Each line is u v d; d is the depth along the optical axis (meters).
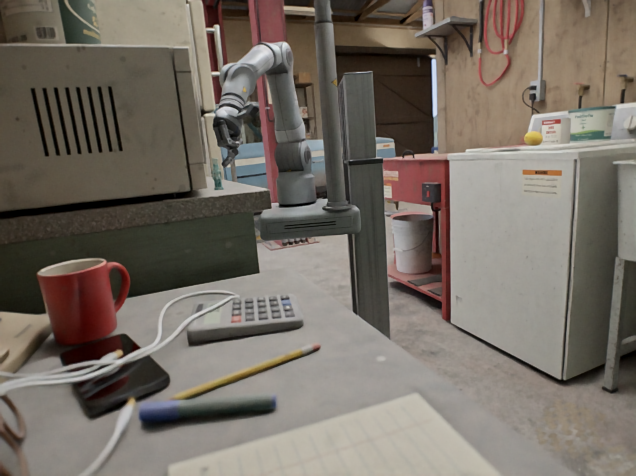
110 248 0.708
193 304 0.624
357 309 1.348
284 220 1.168
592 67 1.886
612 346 1.455
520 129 2.318
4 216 0.692
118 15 1.477
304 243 4.311
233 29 7.810
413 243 2.624
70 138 0.664
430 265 2.719
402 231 2.634
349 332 0.488
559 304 1.496
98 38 0.745
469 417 0.320
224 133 0.911
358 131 1.206
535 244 1.555
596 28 1.839
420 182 2.234
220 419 0.342
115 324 0.543
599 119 1.560
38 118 0.641
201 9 1.585
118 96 0.681
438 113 2.940
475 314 1.935
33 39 0.666
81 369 0.424
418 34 2.674
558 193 1.429
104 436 0.330
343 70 9.138
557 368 1.546
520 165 1.562
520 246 1.624
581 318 1.507
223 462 0.279
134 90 0.689
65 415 0.362
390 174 2.504
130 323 0.567
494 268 1.775
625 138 1.664
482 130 2.586
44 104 0.642
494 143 2.513
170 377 0.415
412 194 2.323
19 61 0.619
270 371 0.413
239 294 0.654
